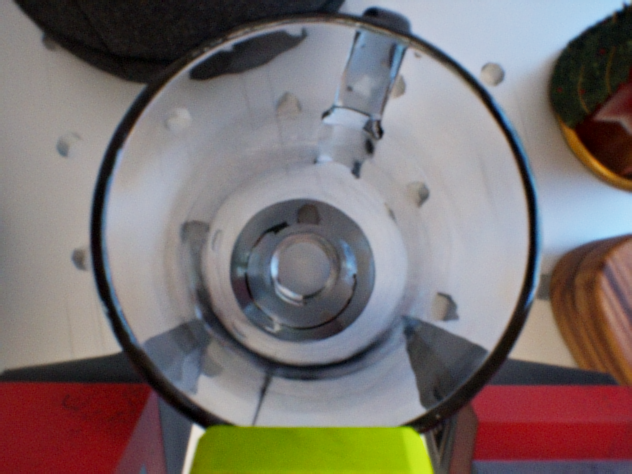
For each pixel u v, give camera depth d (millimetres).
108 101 230
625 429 96
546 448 98
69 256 221
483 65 241
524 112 239
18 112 228
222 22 182
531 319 227
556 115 238
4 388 102
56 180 225
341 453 71
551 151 237
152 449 103
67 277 220
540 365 119
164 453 111
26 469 82
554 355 225
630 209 235
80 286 220
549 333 227
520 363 121
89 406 97
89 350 217
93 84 231
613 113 209
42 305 218
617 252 194
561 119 232
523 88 240
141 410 97
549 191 235
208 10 173
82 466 83
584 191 235
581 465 98
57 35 208
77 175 225
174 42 189
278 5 187
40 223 222
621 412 98
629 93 198
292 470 68
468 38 242
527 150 236
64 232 222
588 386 105
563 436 97
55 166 225
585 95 216
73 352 216
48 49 237
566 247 232
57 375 111
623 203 235
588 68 211
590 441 97
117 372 112
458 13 243
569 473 96
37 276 219
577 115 224
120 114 230
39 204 223
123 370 113
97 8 166
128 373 112
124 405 98
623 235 205
